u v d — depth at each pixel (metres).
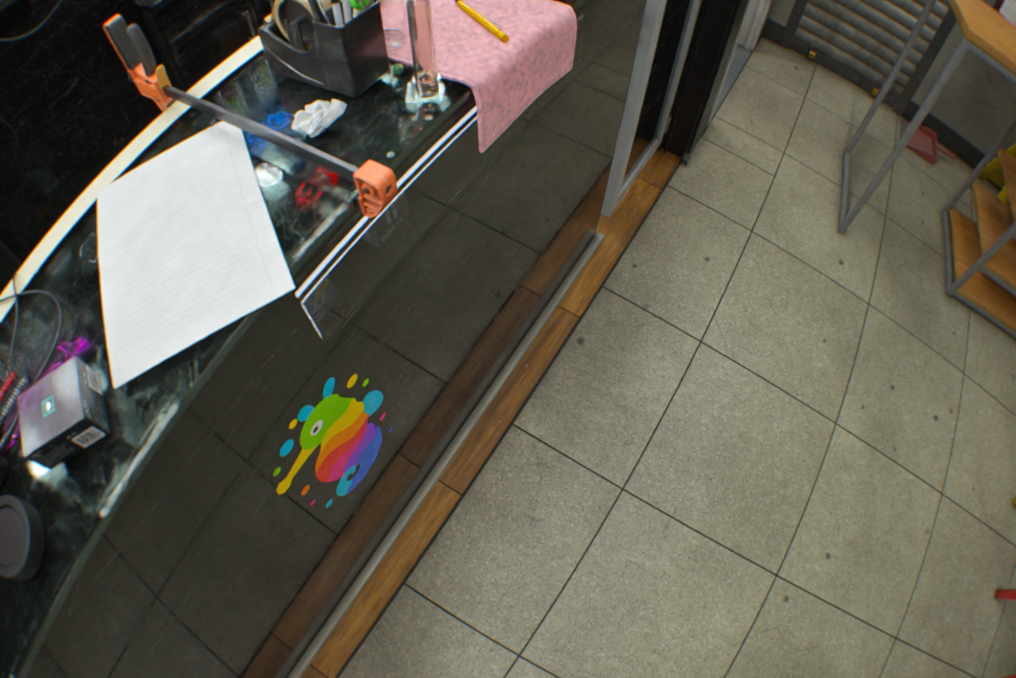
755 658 1.206
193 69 1.237
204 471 0.526
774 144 1.976
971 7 1.000
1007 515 1.331
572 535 1.354
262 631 0.882
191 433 0.480
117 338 0.456
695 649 1.224
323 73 0.576
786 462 1.436
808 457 1.441
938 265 1.766
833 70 2.258
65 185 1.102
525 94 0.704
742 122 2.020
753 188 1.861
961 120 1.924
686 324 1.613
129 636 0.490
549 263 1.404
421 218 0.731
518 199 0.970
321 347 0.638
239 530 0.652
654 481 1.415
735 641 1.229
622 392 1.519
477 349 1.230
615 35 0.937
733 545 1.340
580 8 0.744
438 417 1.229
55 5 0.770
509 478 1.414
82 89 0.995
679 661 1.212
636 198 1.812
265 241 0.503
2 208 0.932
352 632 1.231
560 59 0.730
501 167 0.830
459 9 0.674
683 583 1.300
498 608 1.273
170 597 0.551
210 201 0.526
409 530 1.350
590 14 0.787
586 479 1.416
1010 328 1.602
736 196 1.839
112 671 0.472
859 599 1.257
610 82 1.065
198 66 1.246
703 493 1.401
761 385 1.535
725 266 1.707
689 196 1.827
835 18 2.018
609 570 1.316
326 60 0.553
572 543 1.345
